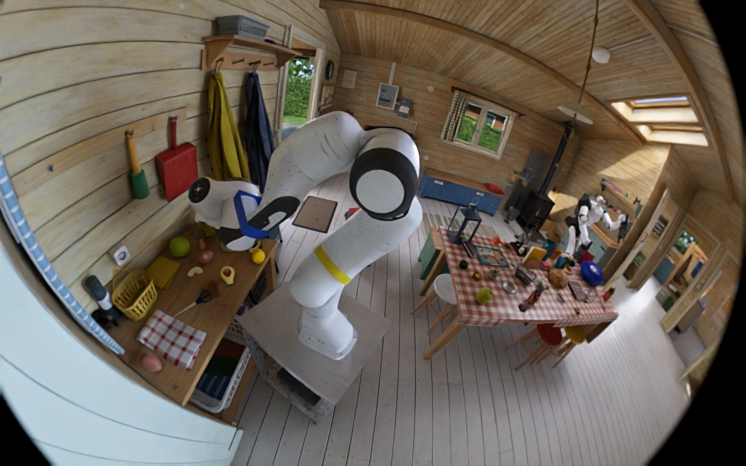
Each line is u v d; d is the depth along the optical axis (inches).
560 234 131.56
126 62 17.18
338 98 143.94
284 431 33.24
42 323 2.80
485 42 67.65
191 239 37.30
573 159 127.04
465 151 145.37
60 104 9.98
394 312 70.46
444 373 51.37
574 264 55.89
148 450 6.38
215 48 30.57
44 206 9.96
